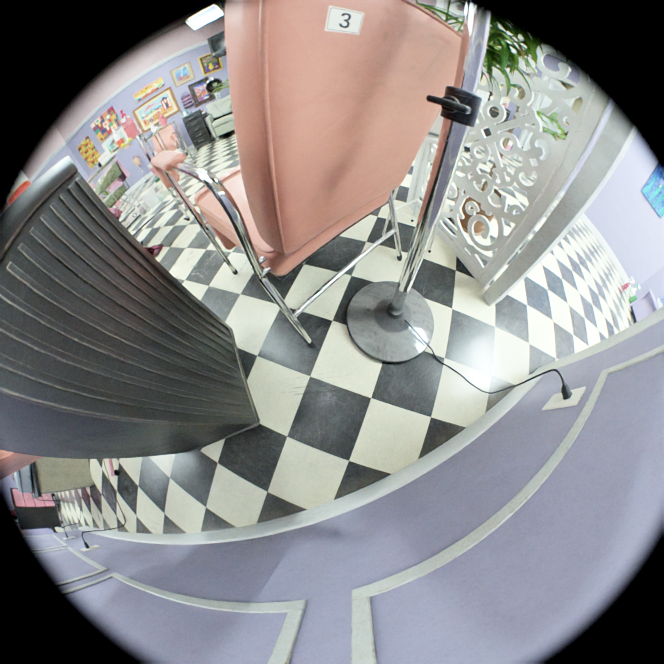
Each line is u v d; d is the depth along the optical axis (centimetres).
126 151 124.0
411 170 122.0
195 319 48.4
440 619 7.8
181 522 56.1
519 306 81.9
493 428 53.6
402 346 74.0
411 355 73.7
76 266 10.8
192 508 59.0
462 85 8.2
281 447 68.1
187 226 113.1
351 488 63.0
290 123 13.8
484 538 17.5
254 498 62.0
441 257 91.0
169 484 61.9
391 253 92.0
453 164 21.0
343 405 72.1
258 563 31.6
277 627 10.8
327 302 84.7
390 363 76.0
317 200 31.5
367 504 51.1
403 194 109.0
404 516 36.2
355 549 30.4
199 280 93.5
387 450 66.7
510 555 11.5
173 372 32.3
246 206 47.6
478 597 8.4
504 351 75.3
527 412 45.6
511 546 12.8
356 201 41.4
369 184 38.3
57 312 8.1
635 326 17.8
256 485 63.7
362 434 68.8
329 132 18.3
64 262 8.3
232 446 68.3
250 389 74.9
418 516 33.5
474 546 17.2
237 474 64.9
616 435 10.8
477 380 72.3
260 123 12.6
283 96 9.8
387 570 20.9
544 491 17.1
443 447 62.5
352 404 72.1
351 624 10.7
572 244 103.0
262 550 38.5
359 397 72.7
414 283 86.3
